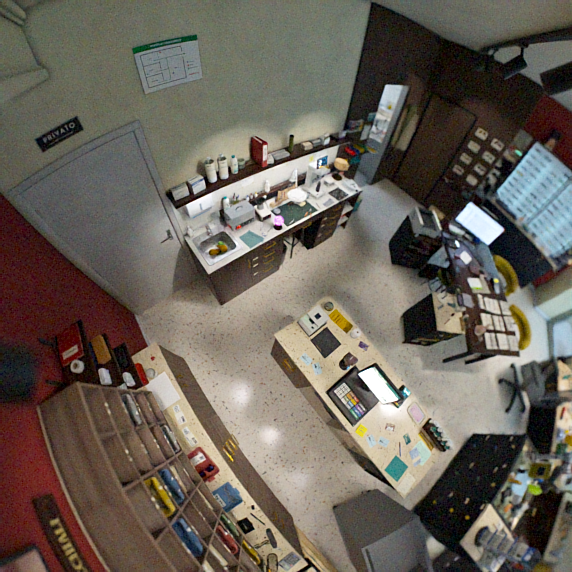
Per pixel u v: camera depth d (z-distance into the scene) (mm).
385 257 3163
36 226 1176
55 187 1109
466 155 2497
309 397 2155
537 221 2229
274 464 1899
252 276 2617
